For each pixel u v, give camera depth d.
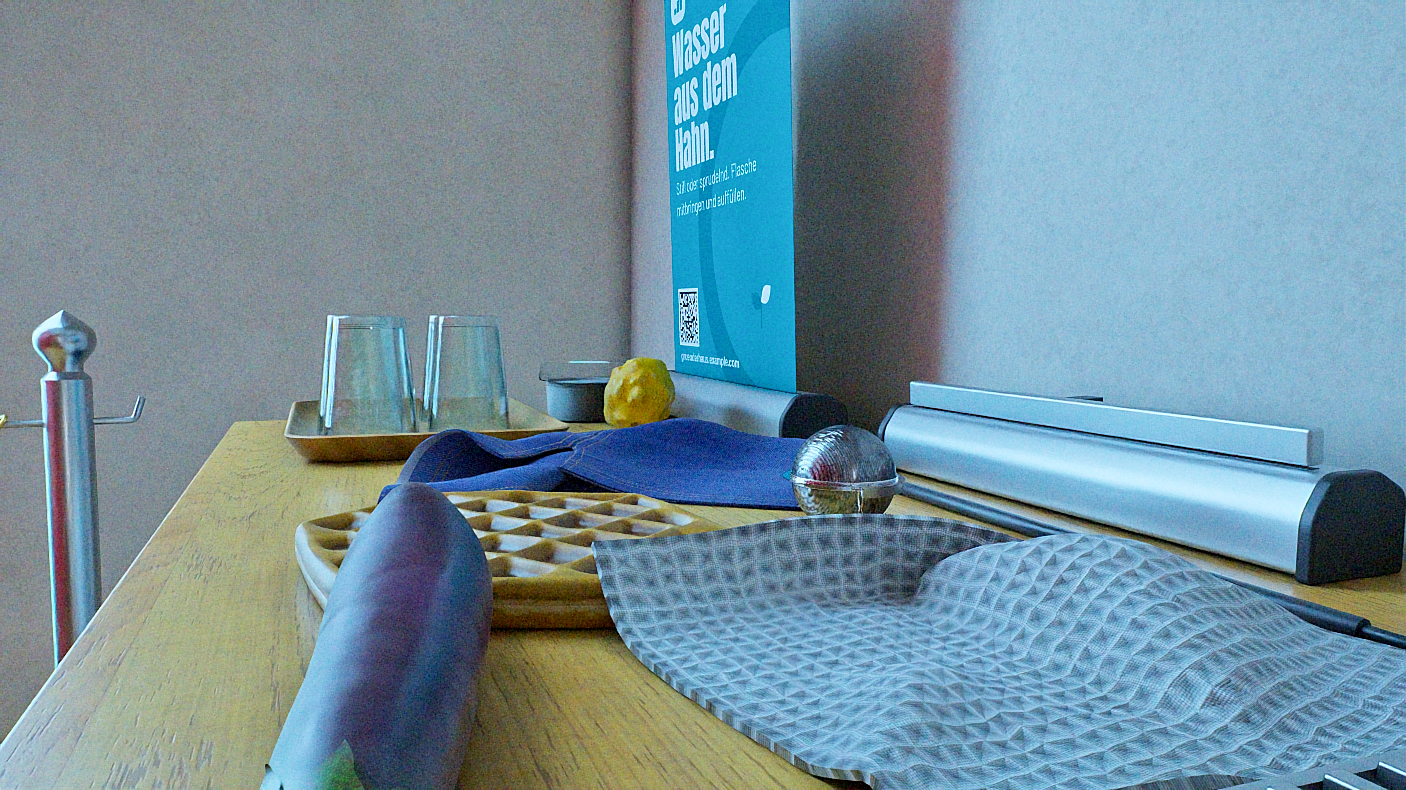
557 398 1.003
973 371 0.774
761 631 0.343
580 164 1.568
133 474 1.380
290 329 1.436
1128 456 0.519
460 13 1.484
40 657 1.358
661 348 1.477
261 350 1.425
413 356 1.501
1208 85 0.565
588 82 1.562
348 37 1.431
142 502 1.387
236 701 0.288
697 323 1.018
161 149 1.359
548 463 0.612
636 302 1.587
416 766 0.177
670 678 0.301
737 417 0.880
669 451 0.689
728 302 0.937
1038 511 0.573
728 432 0.734
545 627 0.352
